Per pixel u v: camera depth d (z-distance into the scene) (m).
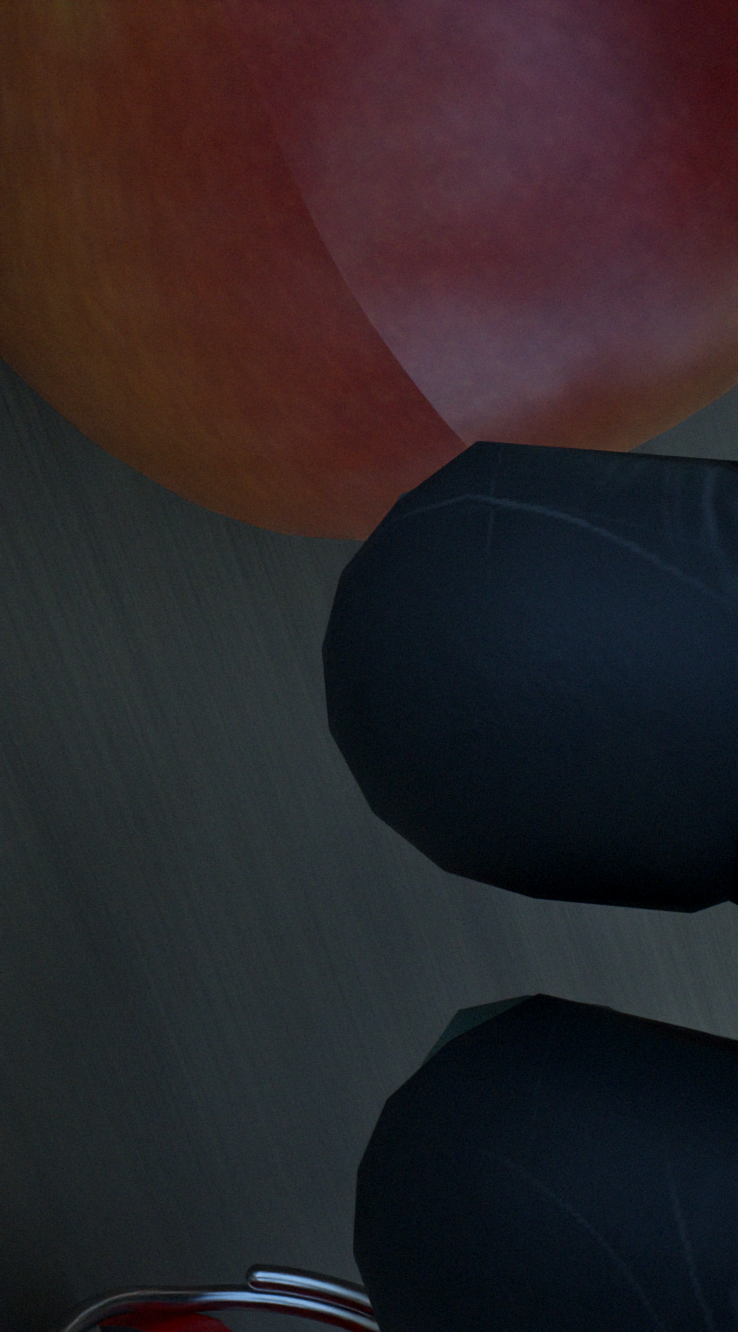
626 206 0.232
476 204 0.230
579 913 0.339
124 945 0.299
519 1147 0.097
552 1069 0.098
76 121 0.236
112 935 0.298
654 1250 0.095
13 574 0.288
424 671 0.097
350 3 0.227
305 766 0.313
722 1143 0.096
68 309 0.243
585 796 0.096
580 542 0.096
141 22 0.231
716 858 0.097
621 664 0.095
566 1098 0.097
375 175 0.229
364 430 0.240
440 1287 0.097
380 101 0.228
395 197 0.229
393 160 0.229
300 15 0.228
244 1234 0.311
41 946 0.293
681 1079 0.098
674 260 0.235
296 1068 0.314
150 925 0.301
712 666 0.095
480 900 0.329
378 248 0.231
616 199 0.231
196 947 0.305
